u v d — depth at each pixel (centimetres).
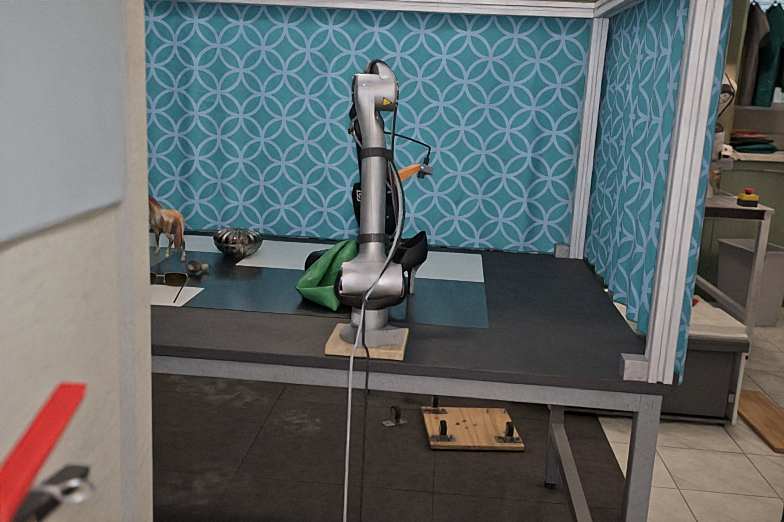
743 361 289.6
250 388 310.1
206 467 245.8
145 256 99.2
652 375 130.6
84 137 57.8
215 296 169.4
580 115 225.2
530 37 221.1
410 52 224.5
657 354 129.8
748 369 362.5
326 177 234.5
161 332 144.2
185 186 239.2
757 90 466.4
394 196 142.6
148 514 106.6
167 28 230.6
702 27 118.8
